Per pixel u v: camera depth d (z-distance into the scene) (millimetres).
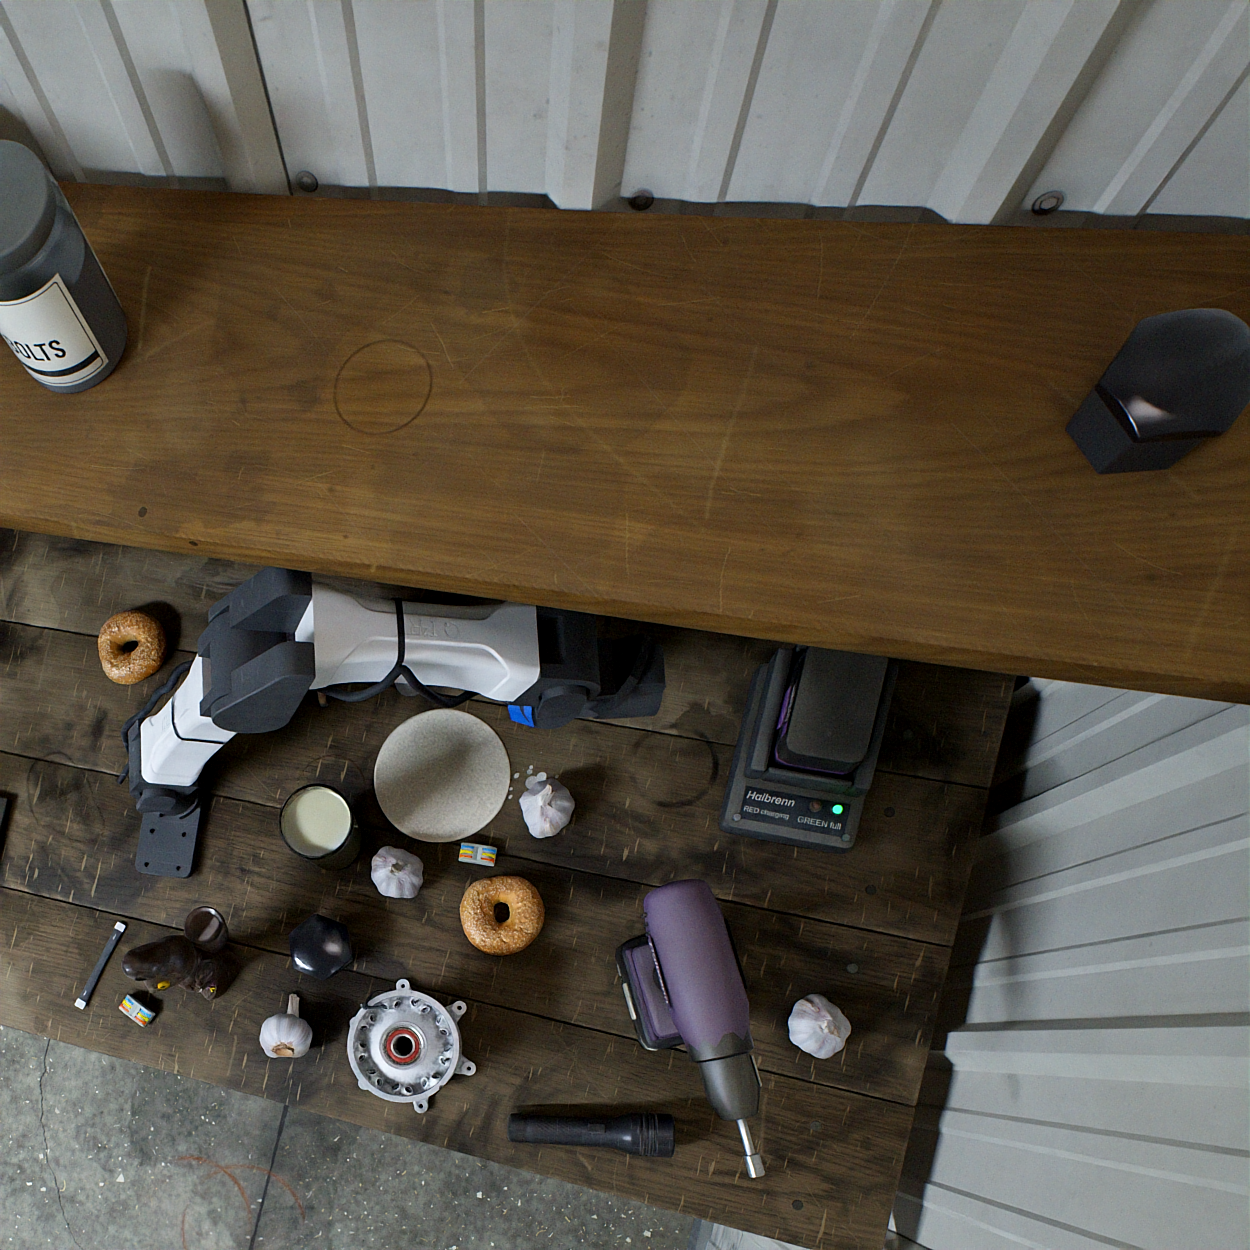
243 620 698
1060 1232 709
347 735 1060
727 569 558
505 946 982
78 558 1149
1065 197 541
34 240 548
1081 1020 750
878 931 934
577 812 1002
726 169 566
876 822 940
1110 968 731
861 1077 925
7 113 656
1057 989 796
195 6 534
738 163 564
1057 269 535
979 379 539
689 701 987
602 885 991
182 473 637
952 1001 980
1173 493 514
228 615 718
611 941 985
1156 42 458
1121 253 529
